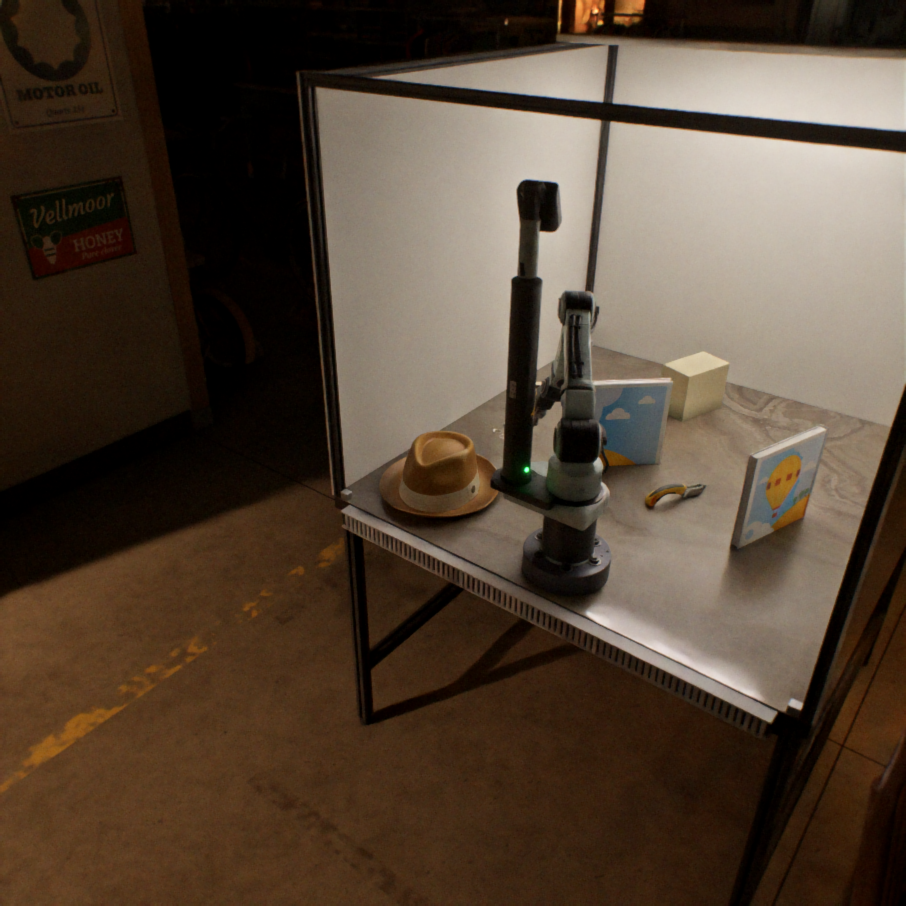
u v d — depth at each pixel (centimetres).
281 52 1154.0
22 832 192.4
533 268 131.3
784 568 161.1
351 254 162.5
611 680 233.0
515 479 150.3
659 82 211.3
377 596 263.4
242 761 209.0
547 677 233.8
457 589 234.6
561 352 168.2
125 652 241.9
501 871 184.1
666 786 203.2
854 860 187.2
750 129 98.7
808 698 126.2
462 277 194.9
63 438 307.9
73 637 247.2
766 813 143.4
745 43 170.1
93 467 321.5
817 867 185.7
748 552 165.4
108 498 311.3
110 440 324.3
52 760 209.4
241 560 279.1
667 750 212.4
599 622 147.5
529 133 198.0
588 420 144.0
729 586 156.3
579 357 149.6
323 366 166.4
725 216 214.6
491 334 213.3
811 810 198.0
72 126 274.6
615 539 168.9
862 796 201.5
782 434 207.2
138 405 329.4
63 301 291.0
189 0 924.0
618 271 240.0
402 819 195.0
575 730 217.7
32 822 194.5
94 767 207.5
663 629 146.0
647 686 231.1
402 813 196.3
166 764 208.2
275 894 179.5
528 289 131.9
